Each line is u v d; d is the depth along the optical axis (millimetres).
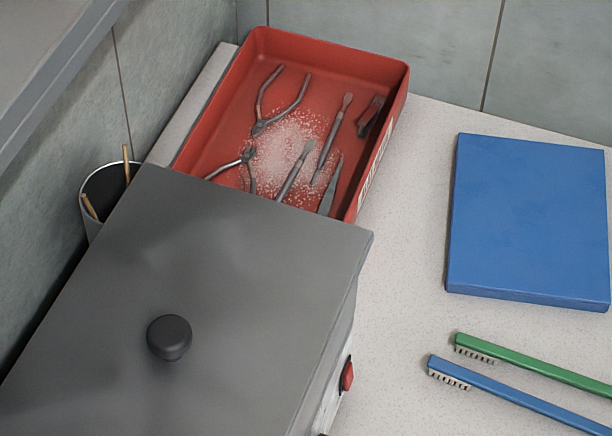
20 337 871
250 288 672
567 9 996
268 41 1084
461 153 1003
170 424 610
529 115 1111
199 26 1060
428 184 999
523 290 902
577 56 1032
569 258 925
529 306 911
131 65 928
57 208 868
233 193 722
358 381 861
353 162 1011
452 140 1036
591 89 1056
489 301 914
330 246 694
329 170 1004
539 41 1035
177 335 620
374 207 979
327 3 1099
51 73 457
